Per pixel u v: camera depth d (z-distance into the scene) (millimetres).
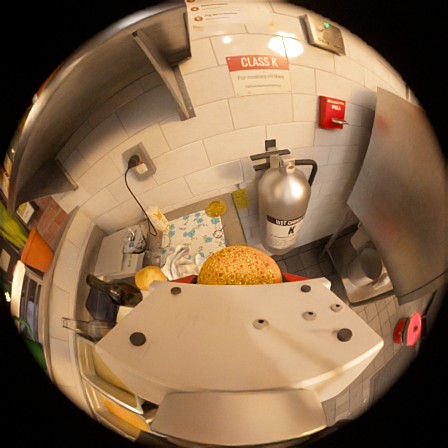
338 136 379
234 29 101
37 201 264
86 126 212
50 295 179
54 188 233
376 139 263
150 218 419
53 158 198
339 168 514
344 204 759
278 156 322
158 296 64
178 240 451
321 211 771
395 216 283
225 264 104
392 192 276
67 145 214
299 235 958
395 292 263
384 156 260
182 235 460
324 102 258
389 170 260
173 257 375
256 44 143
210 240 424
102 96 162
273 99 289
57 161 225
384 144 234
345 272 807
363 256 753
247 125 356
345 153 444
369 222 460
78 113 143
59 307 199
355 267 700
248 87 258
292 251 1149
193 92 255
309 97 271
